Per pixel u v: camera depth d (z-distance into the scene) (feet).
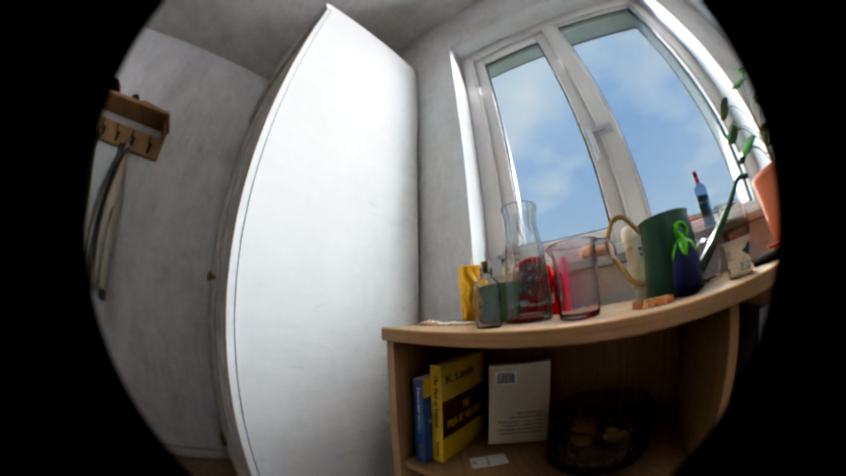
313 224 1.784
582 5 2.280
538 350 1.652
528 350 1.701
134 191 1.958
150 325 1.850
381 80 2.839
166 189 2.549
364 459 1.441
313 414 1.317
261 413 1.031
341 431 1.420
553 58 2.612
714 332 0.504
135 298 1.726
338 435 1.385
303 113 1.860
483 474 0.904
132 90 1.613
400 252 2.484
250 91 4.123
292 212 1.657
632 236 1.215
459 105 2.983
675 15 1.119
